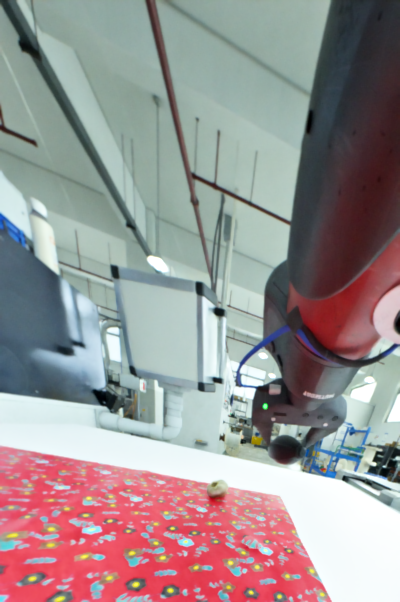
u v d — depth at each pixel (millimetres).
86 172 3887
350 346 141
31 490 289
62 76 2407
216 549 260
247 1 1948
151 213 4329
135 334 1080
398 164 70
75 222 4373
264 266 4993
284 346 173
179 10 2076
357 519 527
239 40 2156
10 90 3001
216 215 4081
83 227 4456
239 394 10381
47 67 2015
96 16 2039
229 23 2078
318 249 99
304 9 1919
